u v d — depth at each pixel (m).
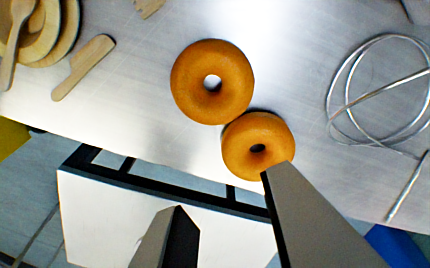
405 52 0.245
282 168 0.059
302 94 0.276
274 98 0.279
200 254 0.470
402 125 0.290
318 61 0.256
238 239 0.444
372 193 0.348
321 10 0.230
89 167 0.407
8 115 0.299
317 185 0.342
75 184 0.389
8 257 2.072
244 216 0.420
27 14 0.211
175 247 0.058
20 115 0.299
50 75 0.271
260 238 0.441
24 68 0.267
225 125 0.298
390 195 0.350
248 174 0.284
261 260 0.476
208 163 0.328
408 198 0.353
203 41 0.221
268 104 0.283
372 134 0.298
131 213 0.418
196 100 0.242
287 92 0.275
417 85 0.263
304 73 0.263
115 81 0.274
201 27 0.243
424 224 0.386
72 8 0.223
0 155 0.926
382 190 0.345
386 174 0.330
